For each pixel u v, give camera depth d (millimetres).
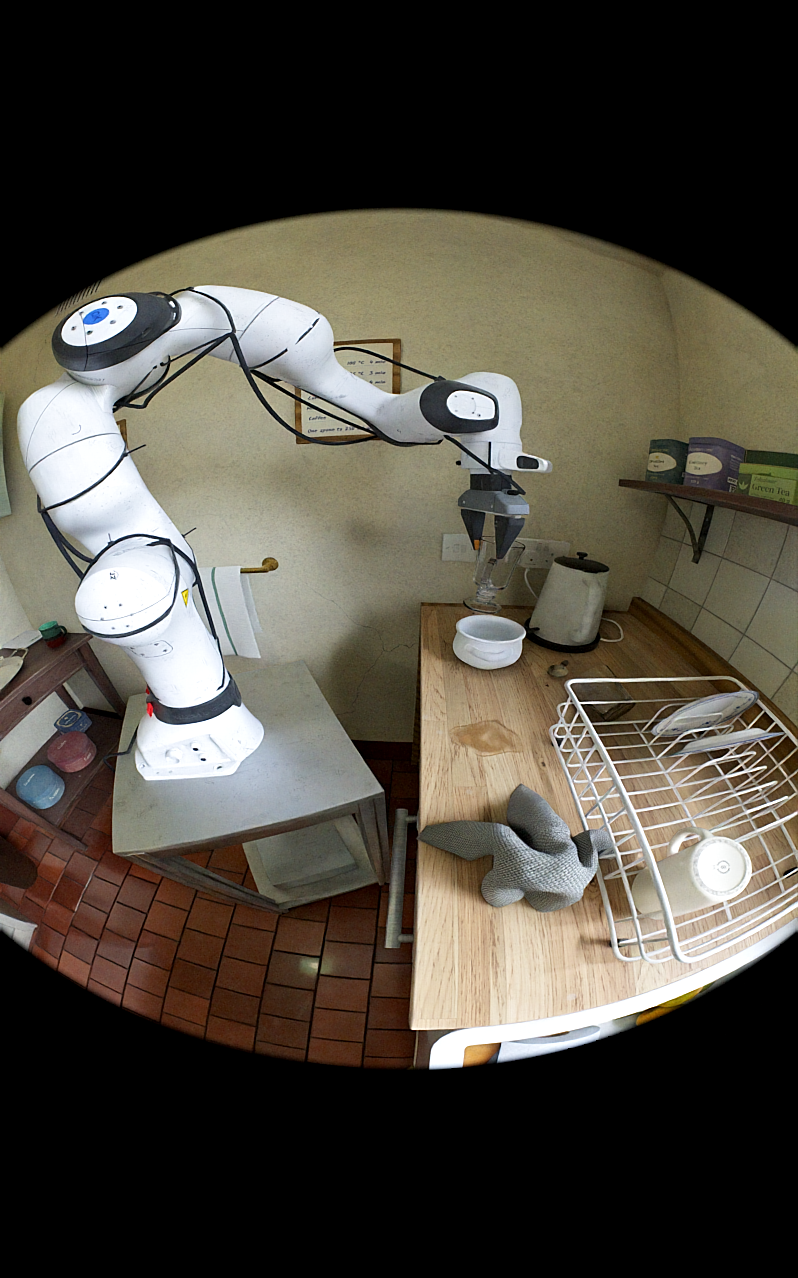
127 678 1223
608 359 483
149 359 173
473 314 449
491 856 292
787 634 387
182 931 593
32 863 599
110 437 211
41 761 951
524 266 312
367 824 477
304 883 751
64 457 182
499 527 456
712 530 565
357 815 493
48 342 317
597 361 494
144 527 307
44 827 641
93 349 109
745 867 138
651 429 588
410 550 854
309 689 639
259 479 743
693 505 610
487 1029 95
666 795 336
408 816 528
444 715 513
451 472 723
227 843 359
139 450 669
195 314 149
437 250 296
